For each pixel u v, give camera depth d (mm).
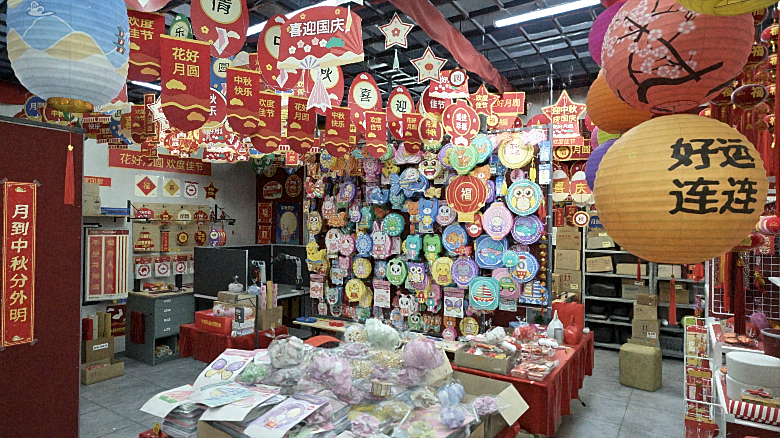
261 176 7614
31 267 3094
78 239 3334
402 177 4297
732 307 2320
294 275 6657
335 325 4675
